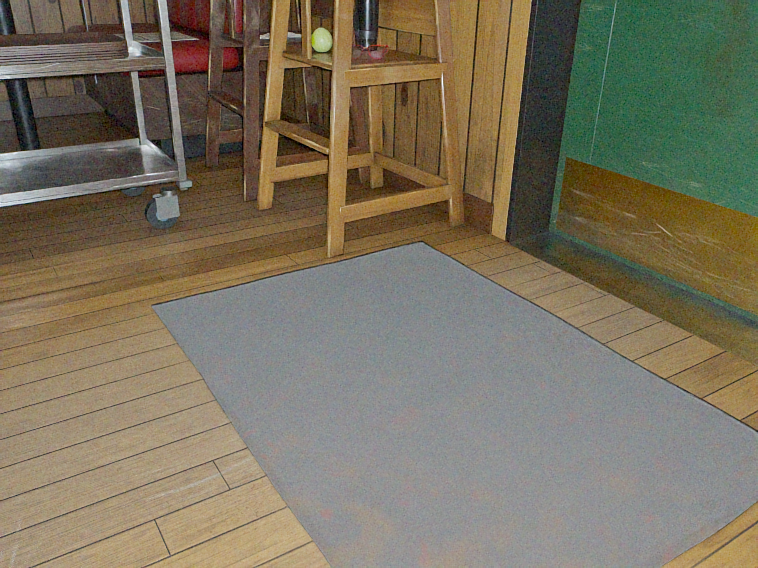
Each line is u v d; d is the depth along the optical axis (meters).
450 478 1.118
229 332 1.536
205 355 1.446
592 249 1.994
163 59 1.889
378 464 1.146
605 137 1.862
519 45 1.846
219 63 2.549
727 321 1.628
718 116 1.575
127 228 2.116
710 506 1.071
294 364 1.421
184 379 1.373
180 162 2.030
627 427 1.249
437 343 1.509
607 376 1.401
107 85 3.064
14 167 2.105
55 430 1.220
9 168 2.094
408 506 1.059
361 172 2.554
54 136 3.144
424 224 2.196
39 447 1.177
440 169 2.280
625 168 1.829
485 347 1.497
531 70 1.838
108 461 1.148
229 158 2.861
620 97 1.791
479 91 2.026
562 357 1.465
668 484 1.115
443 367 1.421
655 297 1.737
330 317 1.608
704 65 1.576
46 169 2.092
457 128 2.059
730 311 1.675
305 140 1.935
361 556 0.969
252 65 2.221
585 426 1.249
